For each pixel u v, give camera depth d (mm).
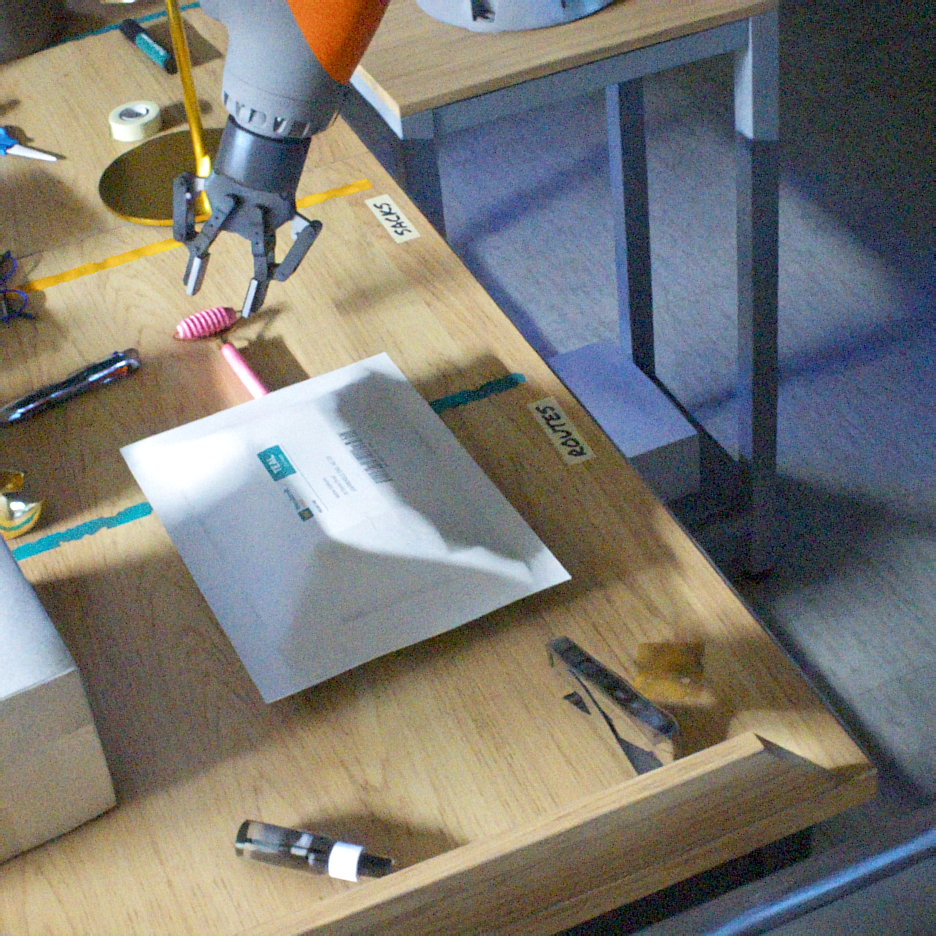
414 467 1460
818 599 2603
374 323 1703
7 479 1557
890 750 2379
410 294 1734
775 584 2635
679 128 3633
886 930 1189
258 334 1707
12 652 1209
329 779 1288
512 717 1318
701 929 1093
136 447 1544
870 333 3067
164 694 1365
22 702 1186
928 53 3792
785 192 3421
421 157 2012
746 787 1198
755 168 2214
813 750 1268
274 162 1592
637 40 2042
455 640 1382
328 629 1345
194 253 1662
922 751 2372
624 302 2724
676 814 1184
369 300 1732
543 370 1626
